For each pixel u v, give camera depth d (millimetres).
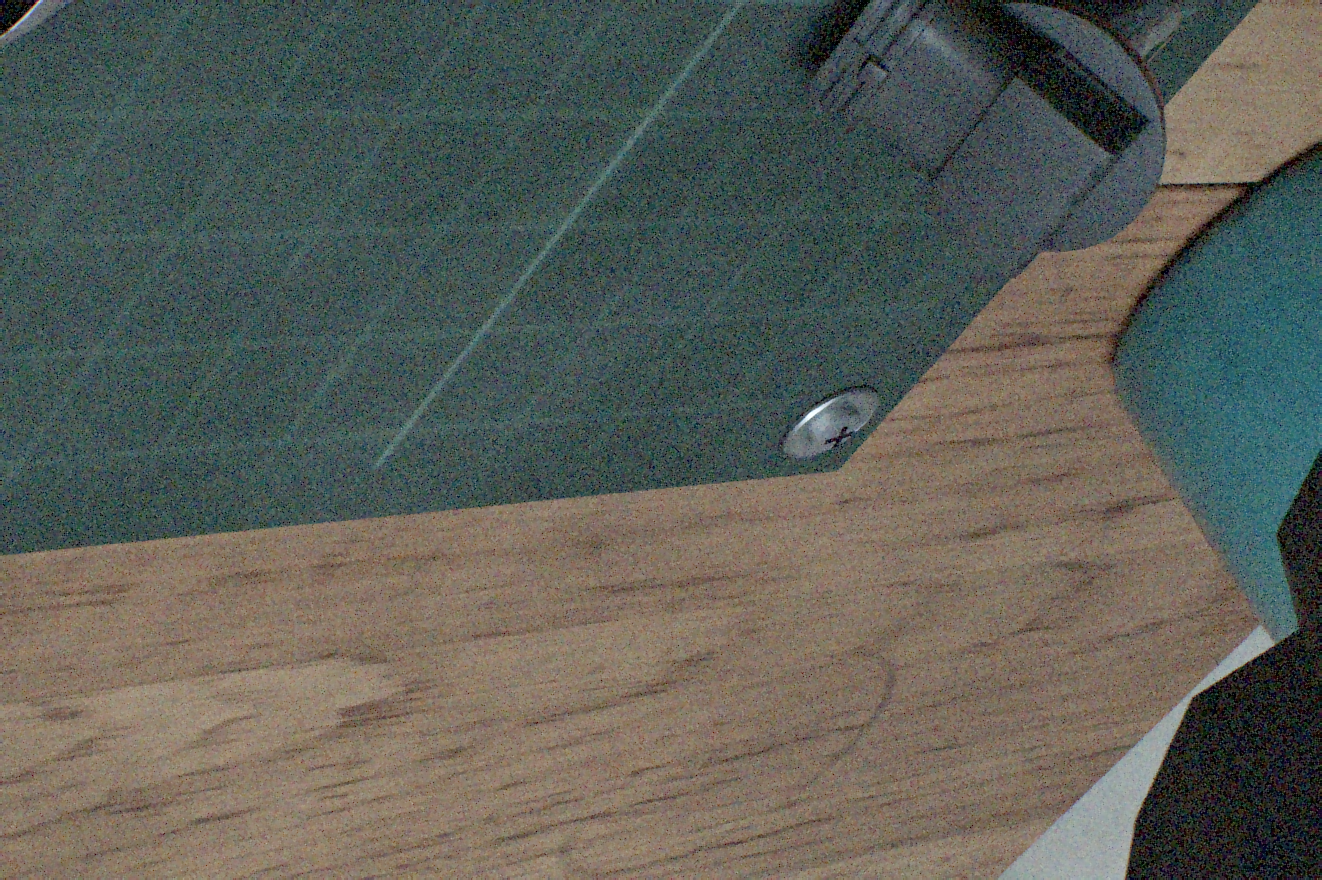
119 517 467
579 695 598
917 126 451
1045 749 742
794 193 488
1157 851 83
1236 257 565
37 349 425
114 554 481
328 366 463
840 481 581
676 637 599
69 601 486
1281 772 79
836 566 609
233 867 584
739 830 690
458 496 510
